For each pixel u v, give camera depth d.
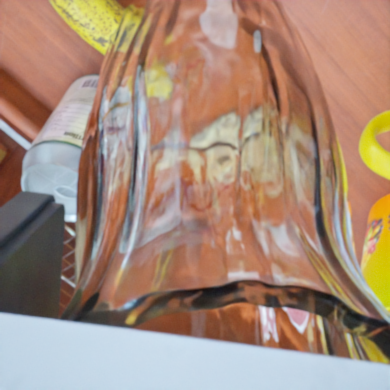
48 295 0.110
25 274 0.095
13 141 1.652
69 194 0.471
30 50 0.534
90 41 0.474
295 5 0.457
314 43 0.473
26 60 0.542
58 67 0.539
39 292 0.104
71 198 0.470
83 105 0.488
